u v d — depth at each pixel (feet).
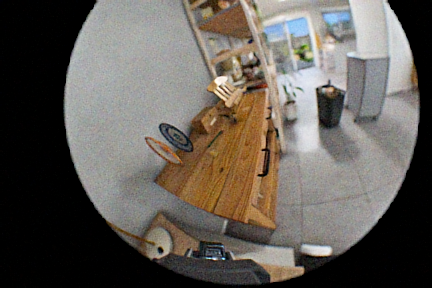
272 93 2.936
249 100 2.561
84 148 0.434
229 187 0.873
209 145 1.527
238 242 1.331
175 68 1.994
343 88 5.984
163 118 1.615
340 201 1.645
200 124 1.771
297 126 4.961
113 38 0.815
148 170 1.147
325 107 3.767
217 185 0.922
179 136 1.345
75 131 0.366
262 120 1.677
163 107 1.649
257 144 1.271
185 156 1.475
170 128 1.286
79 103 0.449
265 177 1.986
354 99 3.462
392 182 0.954
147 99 1.385
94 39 0.543
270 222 1.383
